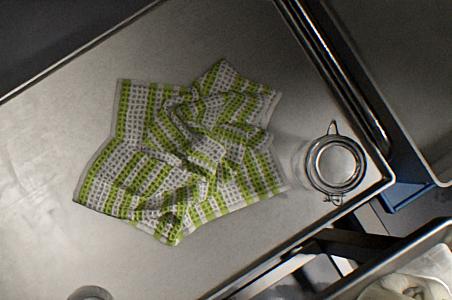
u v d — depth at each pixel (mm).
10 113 1720
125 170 1690
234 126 1684
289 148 1718
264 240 1710
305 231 1709
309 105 1722
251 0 1732
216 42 1728
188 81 1724
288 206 1713
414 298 1625
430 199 2534
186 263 1707
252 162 1703
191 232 1696
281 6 1724
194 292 1705
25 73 2548
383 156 1707
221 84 1694
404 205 2360
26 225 1710
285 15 1728
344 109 1720
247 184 1711
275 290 2520
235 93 1672
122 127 1716
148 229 1707
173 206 1661
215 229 1711
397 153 2241
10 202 1712
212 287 1705
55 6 2557
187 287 1705
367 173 1716
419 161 2139
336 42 2195
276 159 1714
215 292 1694
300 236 1706
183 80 1724
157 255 1708
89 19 2556
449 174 2159
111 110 1721
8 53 2550
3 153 1716
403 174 2285
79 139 1718
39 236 1709
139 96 1718
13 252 1707
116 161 1696
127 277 1706
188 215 1708
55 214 1711
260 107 1684
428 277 1679
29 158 1716
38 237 1709
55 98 1722
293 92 1724
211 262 1707
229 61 1726
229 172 1678
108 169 1699
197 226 1708
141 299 1704
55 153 1717
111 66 1725
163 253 1708
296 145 1719
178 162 1686
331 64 1689
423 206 2533
